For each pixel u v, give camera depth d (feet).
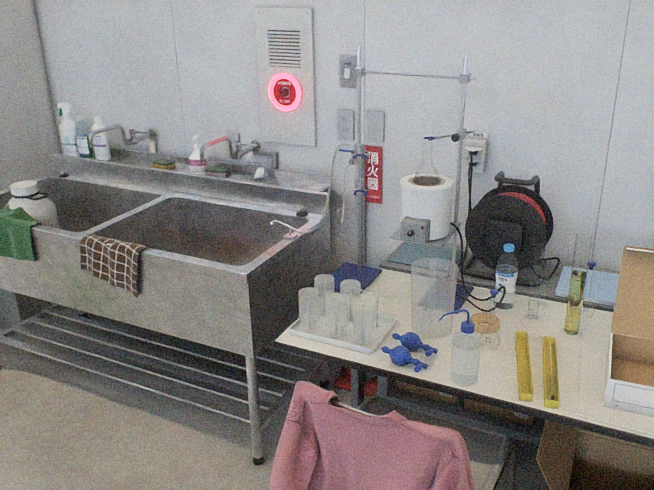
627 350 6.082
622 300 6.047
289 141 9.508
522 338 6.516
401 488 5.134
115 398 9.688
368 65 8.599
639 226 7.799
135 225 9.113
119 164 10.210
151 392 9.809
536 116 7.879
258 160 9.920
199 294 7.683
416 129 8.618
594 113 7.577
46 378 10.191
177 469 8.301
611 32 7.205
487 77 7.973
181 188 9.808
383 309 7.131
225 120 9.930
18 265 9.056
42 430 9.046
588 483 7.317
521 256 7.648
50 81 11.275
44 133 11.386
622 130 7.509
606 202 7.871
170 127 10.454
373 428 5.124
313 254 8.632
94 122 11.155
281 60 9.114
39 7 10.788
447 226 6.823
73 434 8.958
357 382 7.842
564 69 7.553
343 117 9.002
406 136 8.715
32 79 10.998
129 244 7.952
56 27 10.778
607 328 6.682
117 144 11.099
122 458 8.504
